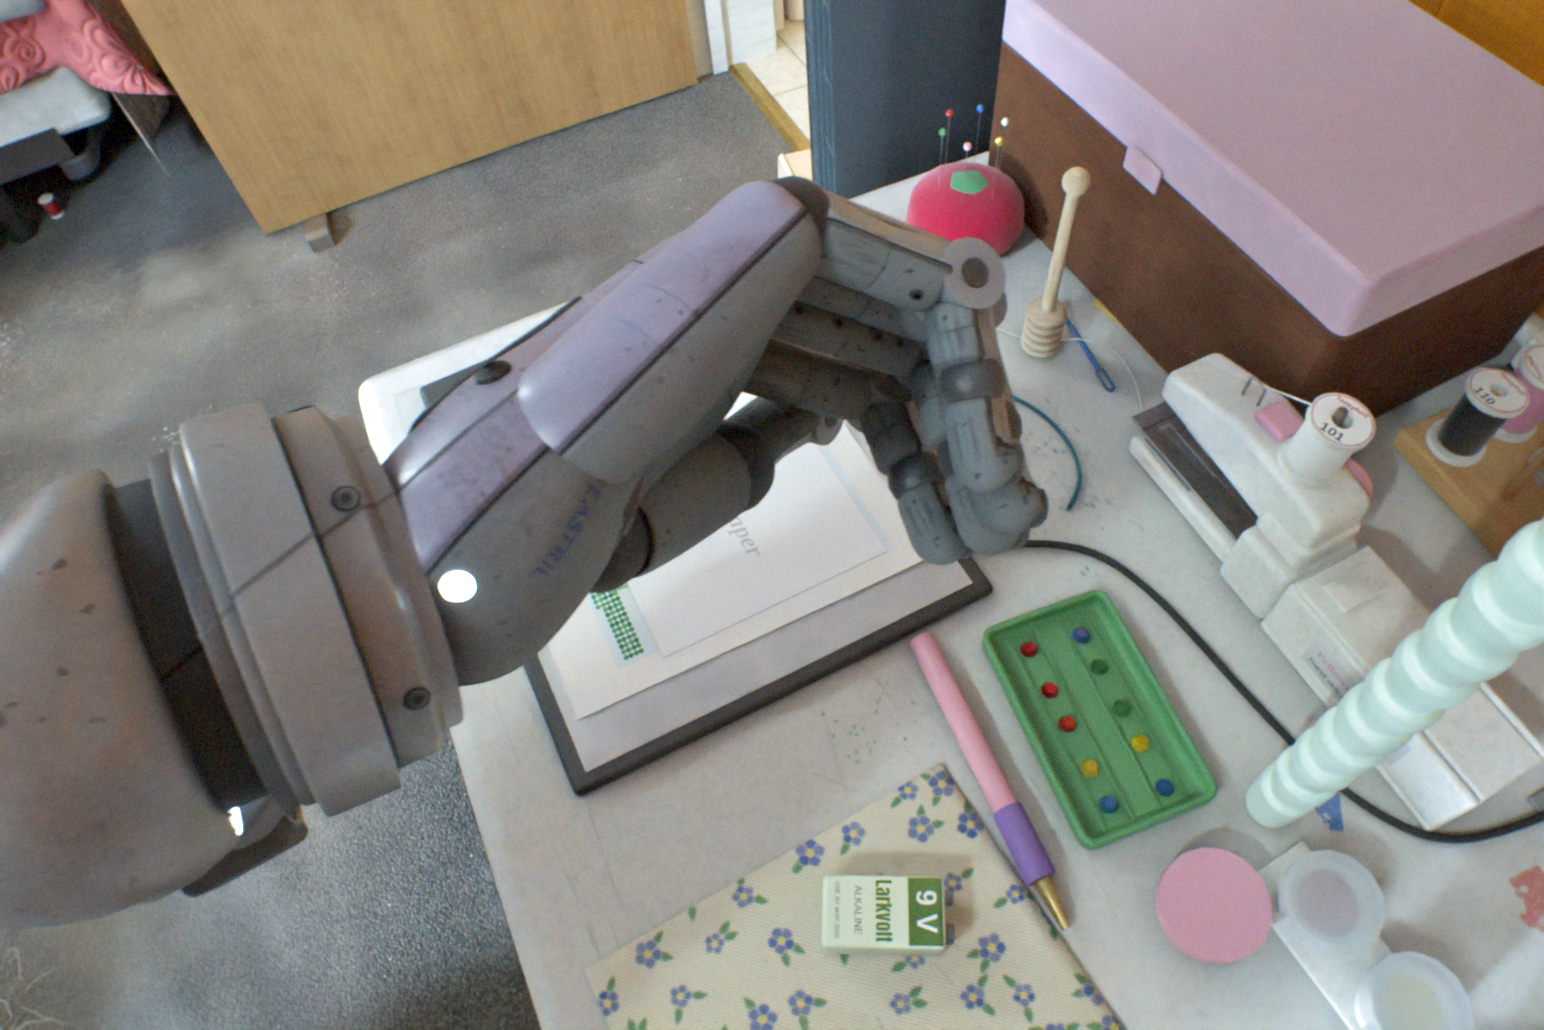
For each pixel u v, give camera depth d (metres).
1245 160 0.394
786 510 0.456
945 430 0.212
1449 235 0.364
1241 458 0.392
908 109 0.695
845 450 0.472
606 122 1.867
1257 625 0.417
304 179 1.697
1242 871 0.349
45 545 0.114
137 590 0.122
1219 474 0.443
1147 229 0.459
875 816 0.383
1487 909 0.347
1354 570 0.382
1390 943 0.344
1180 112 0.413
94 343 1.643
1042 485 0.464
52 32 1.507
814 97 0.759
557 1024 0.351
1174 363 0.484
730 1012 0.348
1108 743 0.391
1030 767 0.391
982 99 0.703
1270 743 0.388
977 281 0.177
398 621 0.132
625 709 0.410
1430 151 0.391
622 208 1.723
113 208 1.853
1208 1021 0.336
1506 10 0.468
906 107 0.693
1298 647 0.396
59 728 0.108
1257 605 0.411
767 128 1.820
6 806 0.105
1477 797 0.337
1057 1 0.467
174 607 0.123
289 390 1.544
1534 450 0.441
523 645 0.154
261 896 1.109
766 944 0.360
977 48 0.665
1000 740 0.398
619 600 0.436
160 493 0.127
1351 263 0.359
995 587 0.436
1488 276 0.396
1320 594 0.379
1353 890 0.340
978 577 0.433
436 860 1.122
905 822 0.381
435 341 1.578
